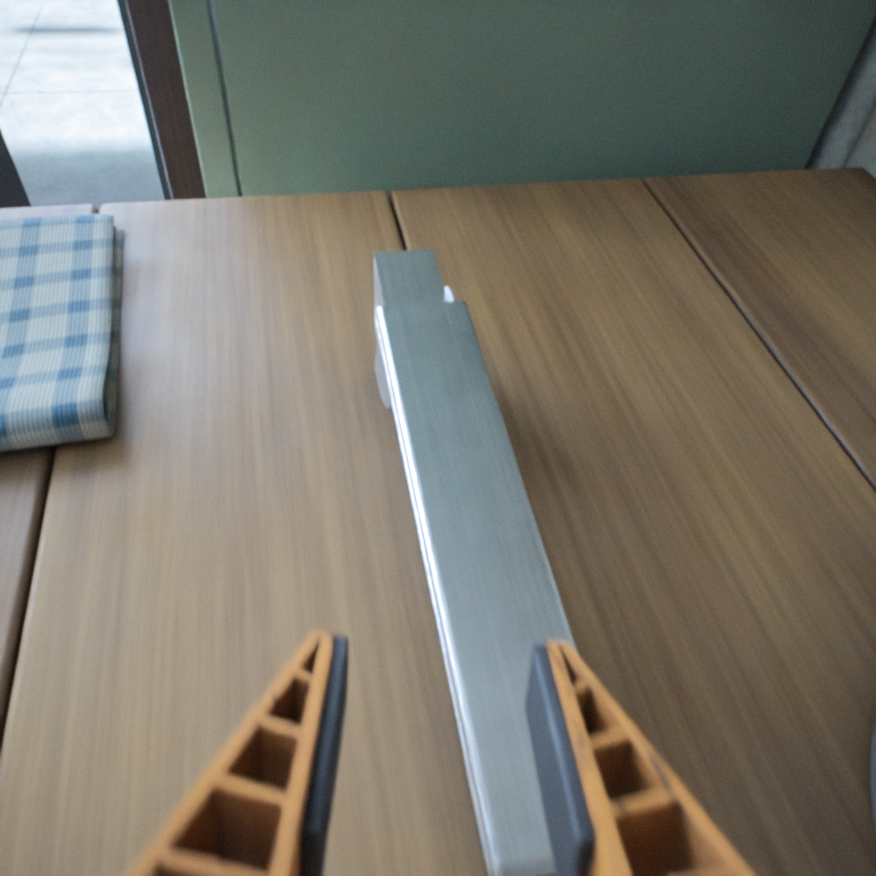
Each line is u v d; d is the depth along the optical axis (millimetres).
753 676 209
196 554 224
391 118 396
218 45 377
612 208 377
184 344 288
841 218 385
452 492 188
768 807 185
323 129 393
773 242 365
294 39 356
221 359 283
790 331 317
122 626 207
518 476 193
